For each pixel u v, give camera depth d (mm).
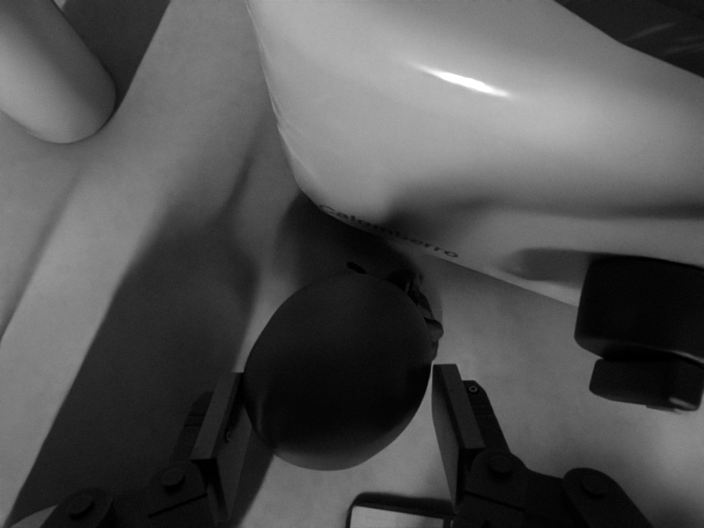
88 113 202
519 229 135
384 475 191
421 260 208
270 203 211
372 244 209
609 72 86
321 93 106
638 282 122
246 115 218
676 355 116
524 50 87
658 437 196
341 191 159
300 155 155
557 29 88
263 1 98
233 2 229
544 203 115
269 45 107
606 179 96
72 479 189
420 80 92
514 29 88
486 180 114
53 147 214
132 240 207
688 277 118
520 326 203
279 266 206
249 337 200
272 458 192
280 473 191
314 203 211
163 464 191
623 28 85
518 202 120
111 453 191
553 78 88
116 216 209
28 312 201
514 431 195
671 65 87
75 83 188
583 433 196
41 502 187
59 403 194
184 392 196
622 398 132
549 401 198
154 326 200
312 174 161
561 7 89
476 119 94
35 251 205
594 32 88
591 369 200
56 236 207
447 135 102
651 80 86
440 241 170
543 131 92
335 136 123
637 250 122
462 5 88
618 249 125
